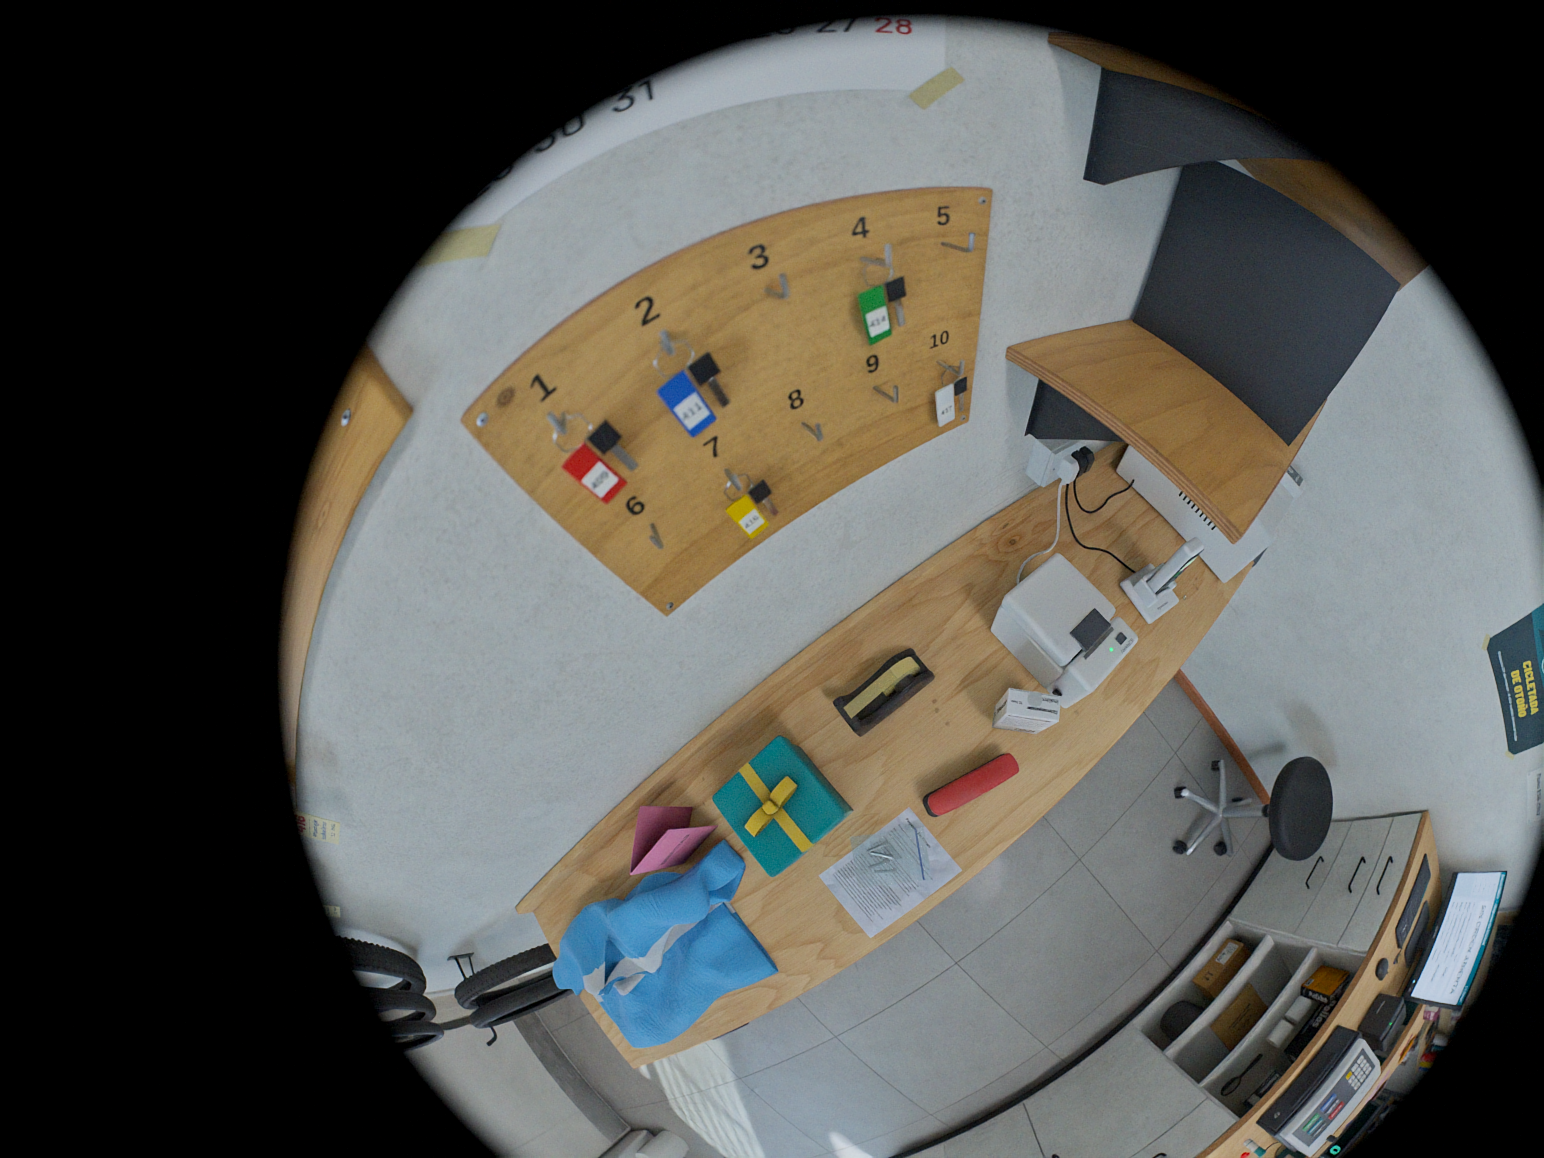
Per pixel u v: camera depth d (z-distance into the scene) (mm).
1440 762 442
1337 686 817
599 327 110
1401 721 591
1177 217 200
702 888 491
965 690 644
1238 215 135
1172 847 1368
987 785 549
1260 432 329
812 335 210
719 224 108
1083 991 1196
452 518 114
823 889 551
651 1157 529
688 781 595
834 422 294
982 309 283
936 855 569
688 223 96
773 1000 486
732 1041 1098
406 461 60
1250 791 1421
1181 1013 961
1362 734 765
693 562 310
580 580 241
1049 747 617
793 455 296
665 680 422
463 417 78
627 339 129
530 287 62
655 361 144
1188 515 686
